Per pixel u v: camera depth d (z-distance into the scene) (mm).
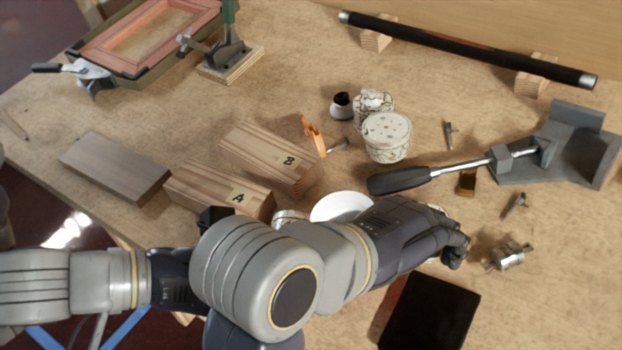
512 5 873
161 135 940
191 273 348
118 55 1091
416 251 441
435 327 624
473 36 961
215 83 1012
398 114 786
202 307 551
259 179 834
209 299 342
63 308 502
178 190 796
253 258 323
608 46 825
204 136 921
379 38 974
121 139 950
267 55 1043
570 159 757
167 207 829
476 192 756
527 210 723
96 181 868
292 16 1118
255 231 344
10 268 485
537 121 824
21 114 1044
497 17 905
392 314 643
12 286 482
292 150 812
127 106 1008
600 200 716
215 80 1011
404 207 480
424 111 876
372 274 409
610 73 854
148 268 534
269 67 1018
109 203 853
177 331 1699
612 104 822
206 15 1137
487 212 731
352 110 888
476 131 830
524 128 819
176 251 548
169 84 1032
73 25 3053
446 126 837
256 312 314
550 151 736
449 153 810
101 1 1789
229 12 974
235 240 338
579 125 788
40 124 1014
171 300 544
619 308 619
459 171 785
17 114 1047
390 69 958
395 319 638
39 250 494
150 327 1723
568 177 739
